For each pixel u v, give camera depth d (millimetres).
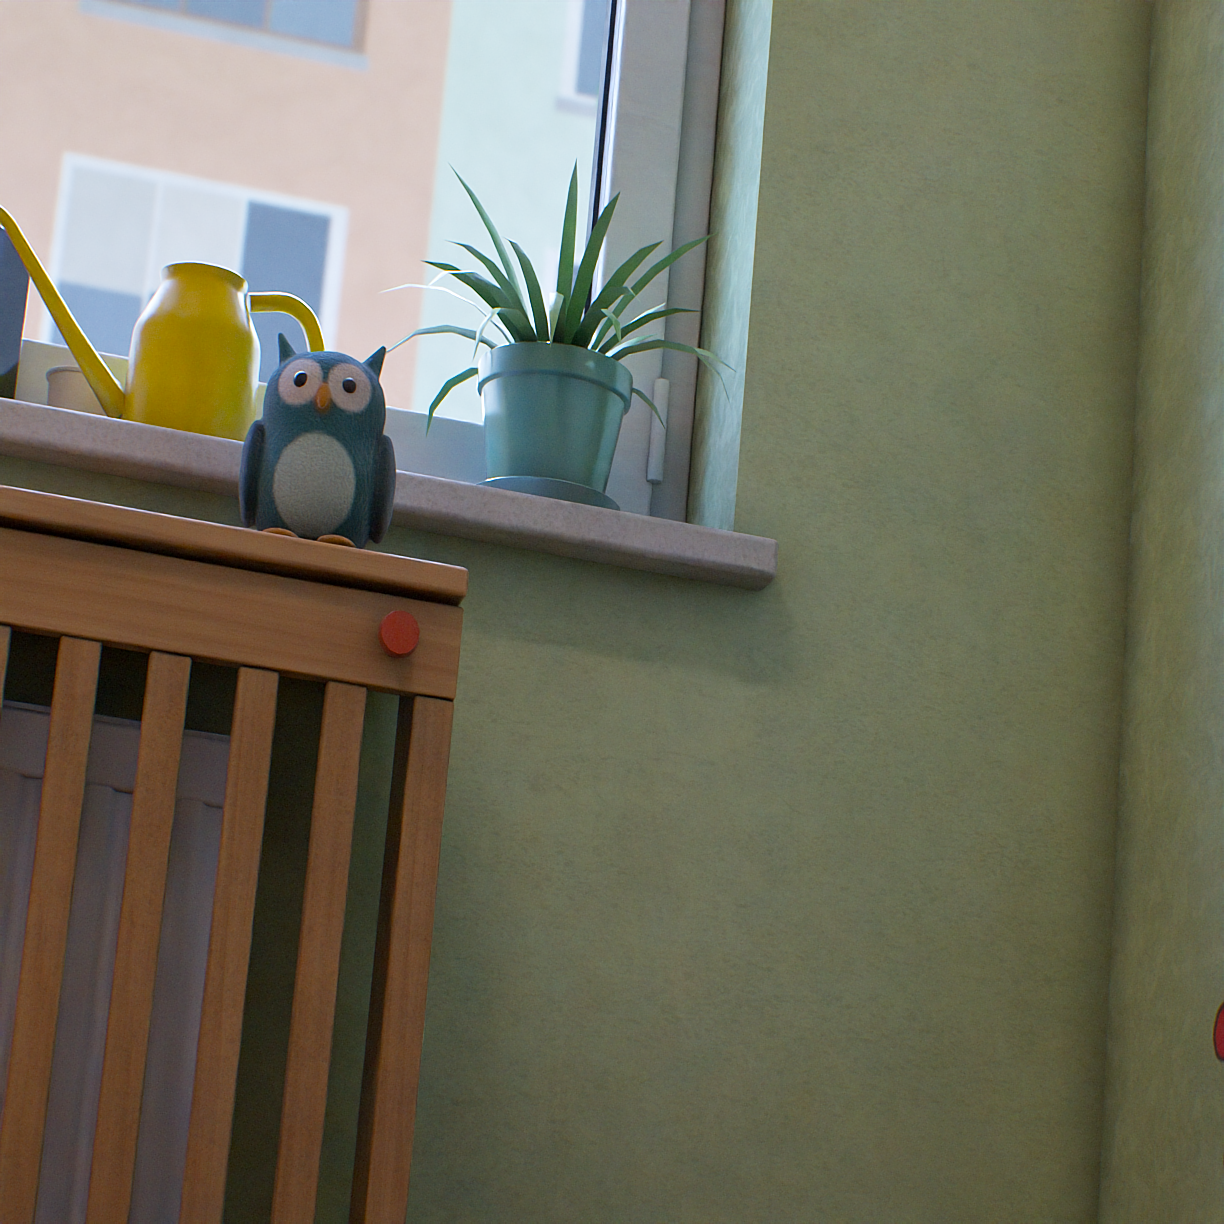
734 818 2476
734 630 2508
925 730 2532
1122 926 2518
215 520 2417
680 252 2579
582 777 2451
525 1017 2400
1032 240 2648
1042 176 2663
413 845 2213
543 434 2499
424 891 2208
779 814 2486
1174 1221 2340
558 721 2455
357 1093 2356
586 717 2462
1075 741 2564
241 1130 2328
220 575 2214
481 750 2434
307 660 2218
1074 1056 2508
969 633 2560
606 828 2447
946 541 2571
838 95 2629
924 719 2534
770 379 2560
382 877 2353
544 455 2498
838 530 2548
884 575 2551
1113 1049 2502
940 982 2492
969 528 2579
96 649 2183
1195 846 2396
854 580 2543
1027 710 2559
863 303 2595
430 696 2240
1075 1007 2517
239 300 2472
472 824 2421
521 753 2442
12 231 2450
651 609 2493
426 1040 2377
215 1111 2139
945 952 2498
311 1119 2155
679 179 2751
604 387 2519
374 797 2405
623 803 2455
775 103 2612
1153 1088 2413
